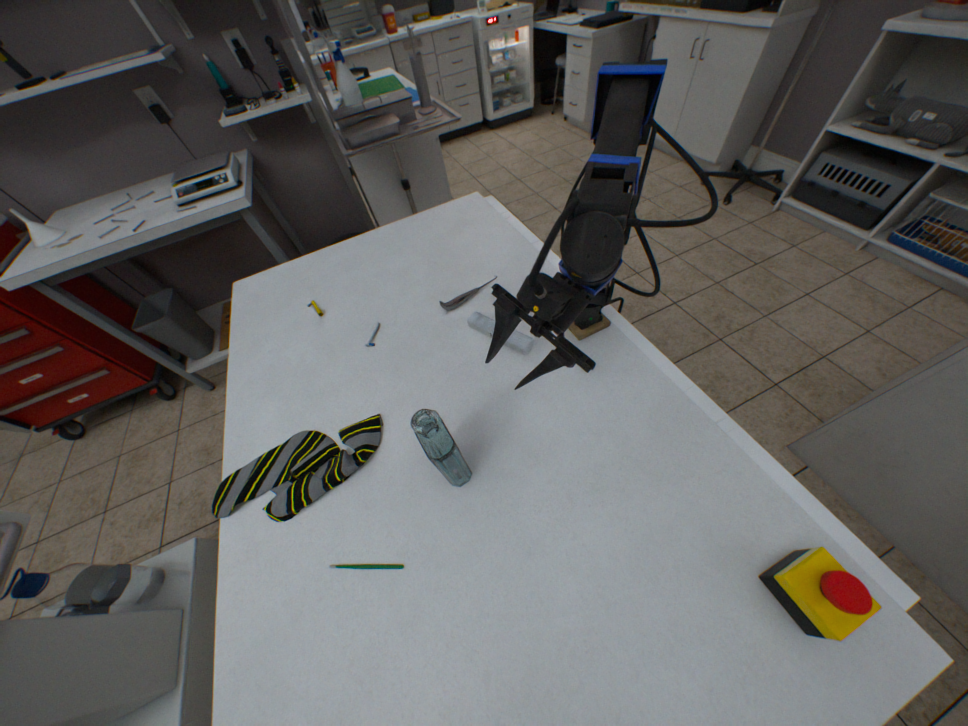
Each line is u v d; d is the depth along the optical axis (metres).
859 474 1.054
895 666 0.346
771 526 0.437
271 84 1.430
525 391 0.610
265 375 0.719
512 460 0.537
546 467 0.523
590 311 0.621
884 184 1.639
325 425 0.623
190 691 0.689
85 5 1.089
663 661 0.374
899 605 0.376
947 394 0.782
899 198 1.784
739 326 1.626
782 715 0.337
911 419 0.869
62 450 1.719
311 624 0.439
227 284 1.961
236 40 1.274
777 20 1.744
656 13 2.267
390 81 1.776
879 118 1.646
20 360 1.340
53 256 1.139
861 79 1.560
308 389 0.680
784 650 0.365
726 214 2.166
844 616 0.337
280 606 0.456
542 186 2.689
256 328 0.818
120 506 1.483
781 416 1.338
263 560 0.495
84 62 1.172
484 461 0.542
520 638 0.403
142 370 1.663
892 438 0.927
